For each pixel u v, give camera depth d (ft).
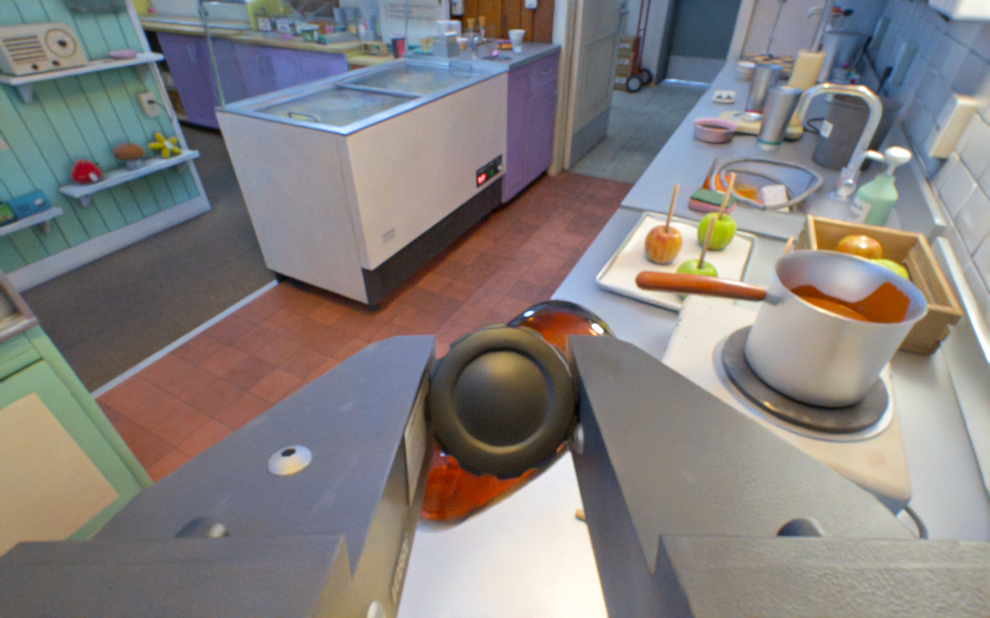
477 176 8.656
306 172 6.310
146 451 5.504
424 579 1.595
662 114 16.586
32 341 3.552
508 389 0.318
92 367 6.604
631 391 0.303
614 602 0.230
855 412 1.817
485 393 0.317
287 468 0.229
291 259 7.549
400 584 0.255
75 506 4.088
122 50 8.373
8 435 3.528
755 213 3.787
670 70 20.445
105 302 7.812
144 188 9.295
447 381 0.323
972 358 2.207
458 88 7.411
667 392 0.302
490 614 1.511
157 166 8.901
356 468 0.232
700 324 2.319
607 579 0.245
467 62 8.671
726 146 5.059
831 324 1.632
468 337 0.333
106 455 4.209
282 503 0.210
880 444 1.760
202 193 10.306
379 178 6.360
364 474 0.228
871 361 1.674
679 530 0.194
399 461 0.253
